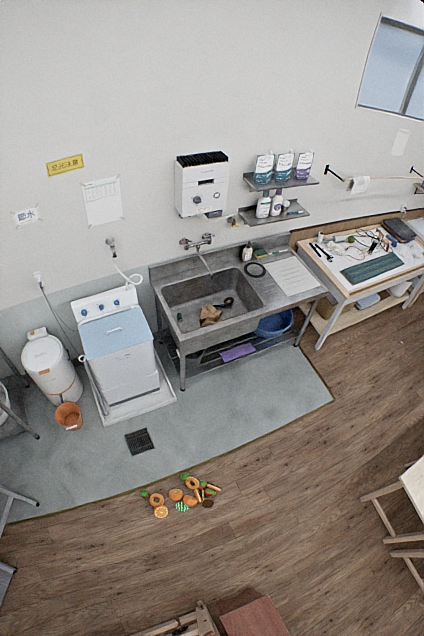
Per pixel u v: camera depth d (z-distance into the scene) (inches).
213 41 47.76
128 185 68.55
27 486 82.56
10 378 95.26
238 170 77.51
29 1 32.17
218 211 78.65
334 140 80.23
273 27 48.00
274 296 92.31
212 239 92.77
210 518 82.64
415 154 96.71
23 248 67.82
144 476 89.12
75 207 66.72
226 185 73.55
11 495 69.26
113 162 62.56
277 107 66.16
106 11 36.81
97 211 70.04
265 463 93.45
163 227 82.14
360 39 54.62
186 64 50.59
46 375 82.35
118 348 78.80
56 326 91.66
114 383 89.28
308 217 102.35
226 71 54.63
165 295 95.12
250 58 53.32
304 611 64.25
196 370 103.45
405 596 64.97
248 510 84.44
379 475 90.37
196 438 97.45
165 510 81.19
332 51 55.83
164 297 95.51
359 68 61.43
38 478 84.75
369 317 131.27
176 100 56.79
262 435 98.99
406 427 100.79
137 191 70.77
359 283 98.01
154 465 91.42
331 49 55.32
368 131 81.09
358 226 118.20
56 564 68.99
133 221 76.74
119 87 49.76
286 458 94.55
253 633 47.74
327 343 121.81
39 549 70.91
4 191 55.24
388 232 118.12
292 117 69.83
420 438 97.87
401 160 96.84
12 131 46.59
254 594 60.73
